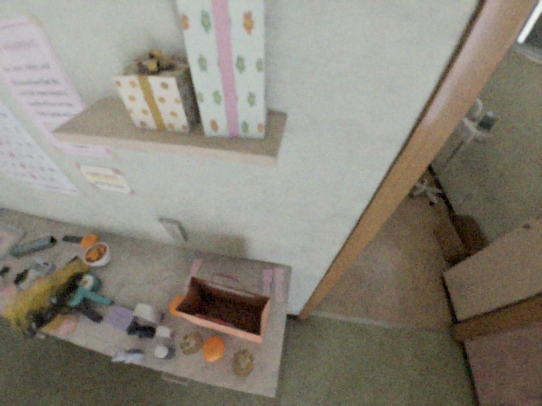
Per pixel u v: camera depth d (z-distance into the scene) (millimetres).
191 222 682
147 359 598
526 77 1449
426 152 342
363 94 301
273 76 303
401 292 1648
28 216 911
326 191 471
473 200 1933
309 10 236
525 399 846
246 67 216
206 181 512
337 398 1202
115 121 310
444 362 1323
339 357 1348
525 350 925
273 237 668
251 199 537
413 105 299
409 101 296
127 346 615
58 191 677
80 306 651
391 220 2133
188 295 558
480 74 241
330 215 534
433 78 266
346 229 570
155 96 254
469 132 1679
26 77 352
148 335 613
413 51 248
